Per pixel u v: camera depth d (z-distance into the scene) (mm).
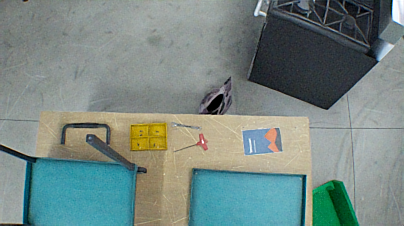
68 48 2517
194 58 2475
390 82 2420
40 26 2594
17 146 2268
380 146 2258
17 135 2295
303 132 1785
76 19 2603
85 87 2410
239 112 2345
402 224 2064
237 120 1808
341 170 2209
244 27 2559
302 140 1771
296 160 1737
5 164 2223
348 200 1886
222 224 1636
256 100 2372
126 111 2351
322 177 2197
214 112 2077
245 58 2474
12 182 2182
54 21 2604
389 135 2283
